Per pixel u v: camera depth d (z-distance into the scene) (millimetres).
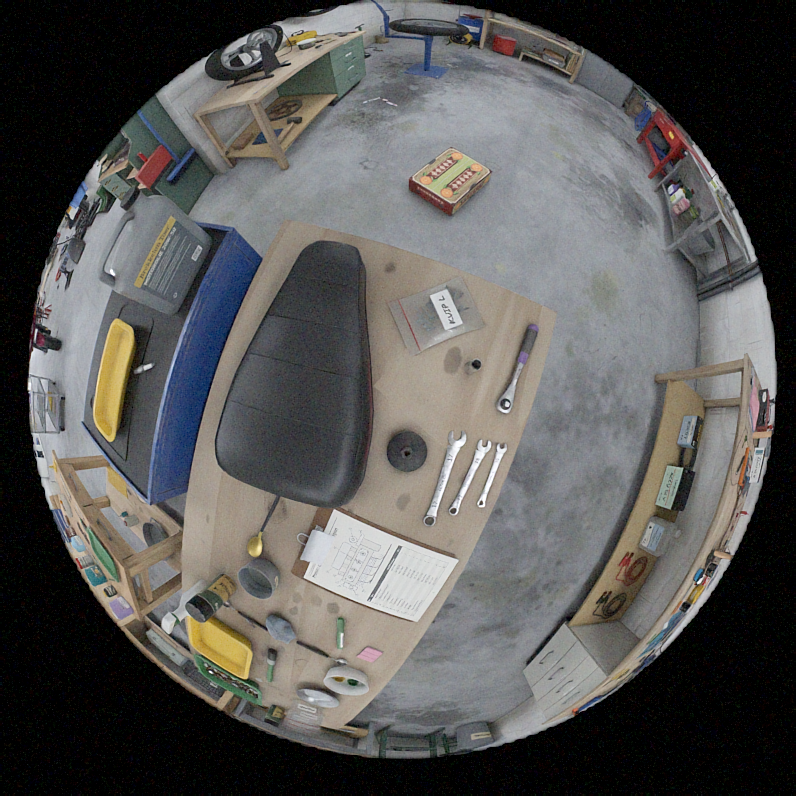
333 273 569
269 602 609
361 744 937
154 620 1326
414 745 1017
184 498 1448
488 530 1433
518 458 1462
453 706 1287
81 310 1570
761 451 449
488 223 1560
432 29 958
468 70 1724
